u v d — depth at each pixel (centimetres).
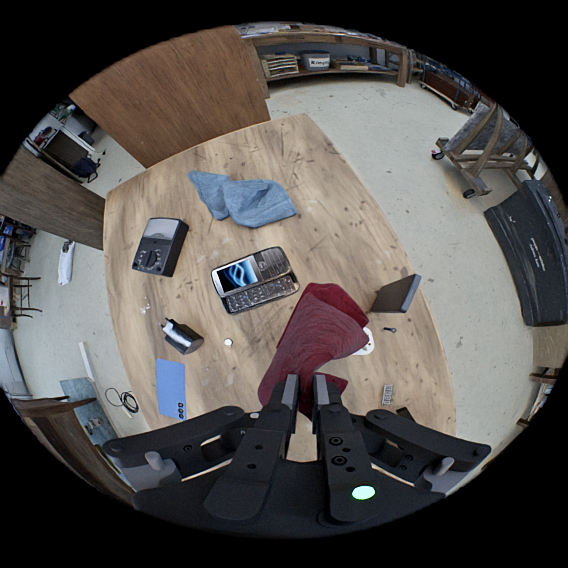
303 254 36.7
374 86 128.9
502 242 86.2
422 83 112.0
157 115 43.0
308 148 40.9
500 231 84.9
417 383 29.6
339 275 35.1
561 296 40.9
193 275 39.3
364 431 6.5
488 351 82.5
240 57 29.6
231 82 39.1
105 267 43.8
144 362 37.8
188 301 38.5
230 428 6.9
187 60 25.7
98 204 50.7
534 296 67.8
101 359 117.8
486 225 94.4
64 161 125.0
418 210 103.2
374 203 36.4
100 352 118.8
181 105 42.6
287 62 104.8
